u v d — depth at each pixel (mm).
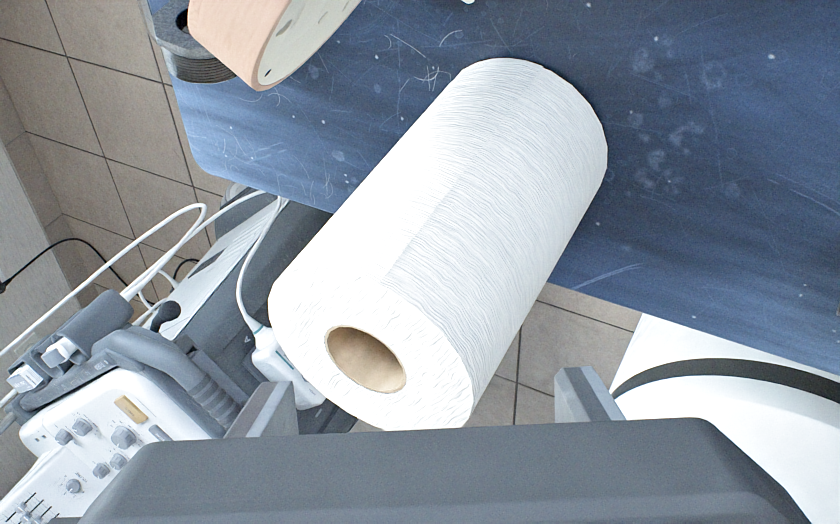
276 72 432
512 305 406
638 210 520
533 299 439
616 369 1782
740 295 526
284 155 648
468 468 120
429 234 385
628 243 541
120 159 2169
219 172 703
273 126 632
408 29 514
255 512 112
